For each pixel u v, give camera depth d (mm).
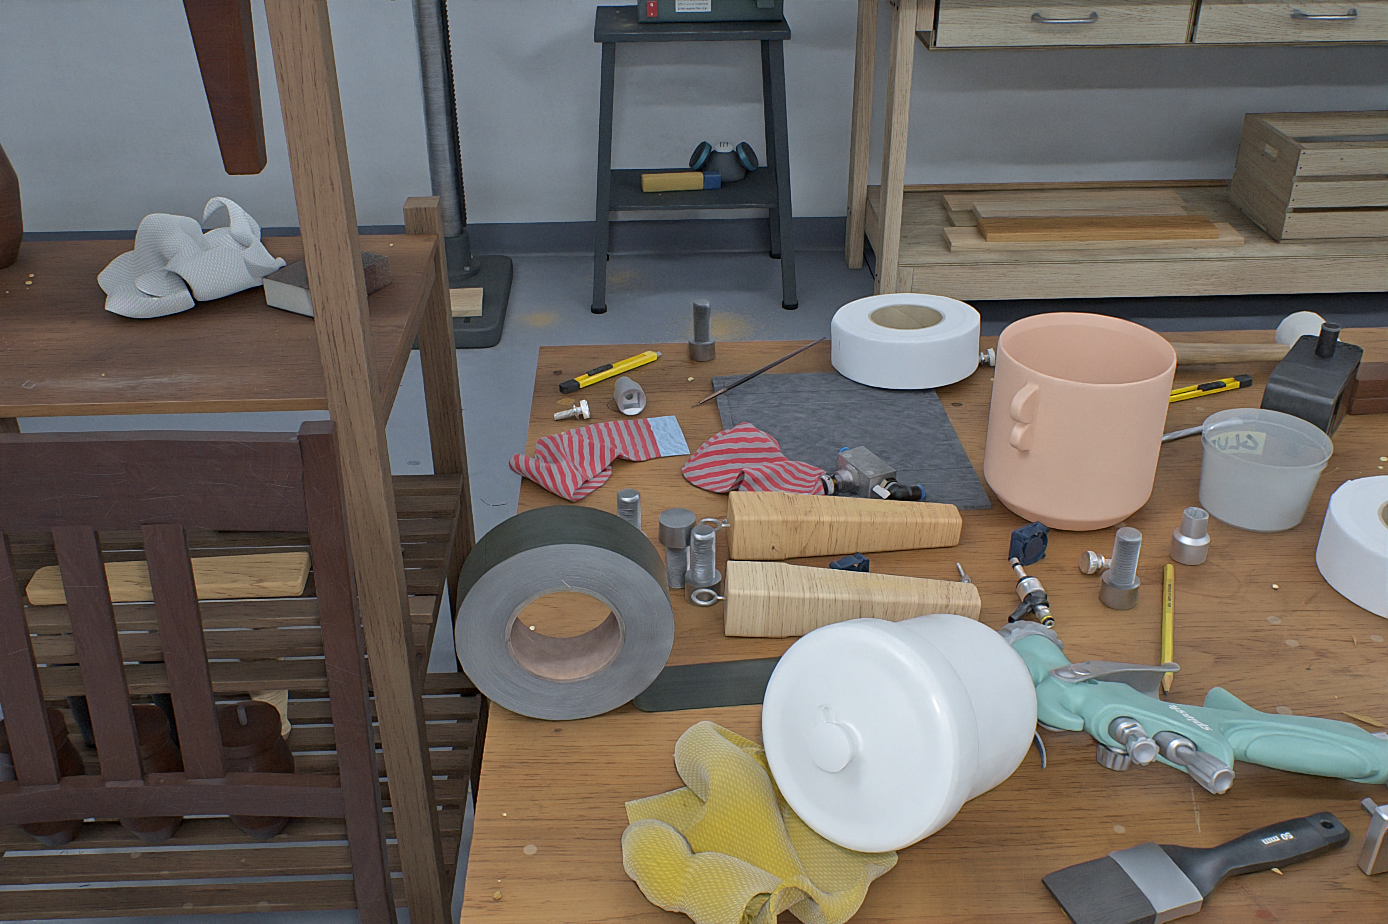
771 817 839
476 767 1841
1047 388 1120
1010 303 3532
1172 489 1254
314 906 1423
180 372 1164
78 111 3595
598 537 917
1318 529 1194
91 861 1473
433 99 3338
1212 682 1012
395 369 1230
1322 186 3241
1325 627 1070
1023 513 1194
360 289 1050
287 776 1151
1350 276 3278
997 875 850
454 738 1641
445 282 1498
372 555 1157
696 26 3241
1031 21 2941
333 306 1041
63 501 1051
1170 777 925
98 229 3760
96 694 1117
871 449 1314
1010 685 802
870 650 752
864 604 1048
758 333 3378
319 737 1644
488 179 3732
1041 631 965
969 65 3626
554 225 3803
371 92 3600
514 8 3506
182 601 1089
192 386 1141
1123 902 810
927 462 1292
